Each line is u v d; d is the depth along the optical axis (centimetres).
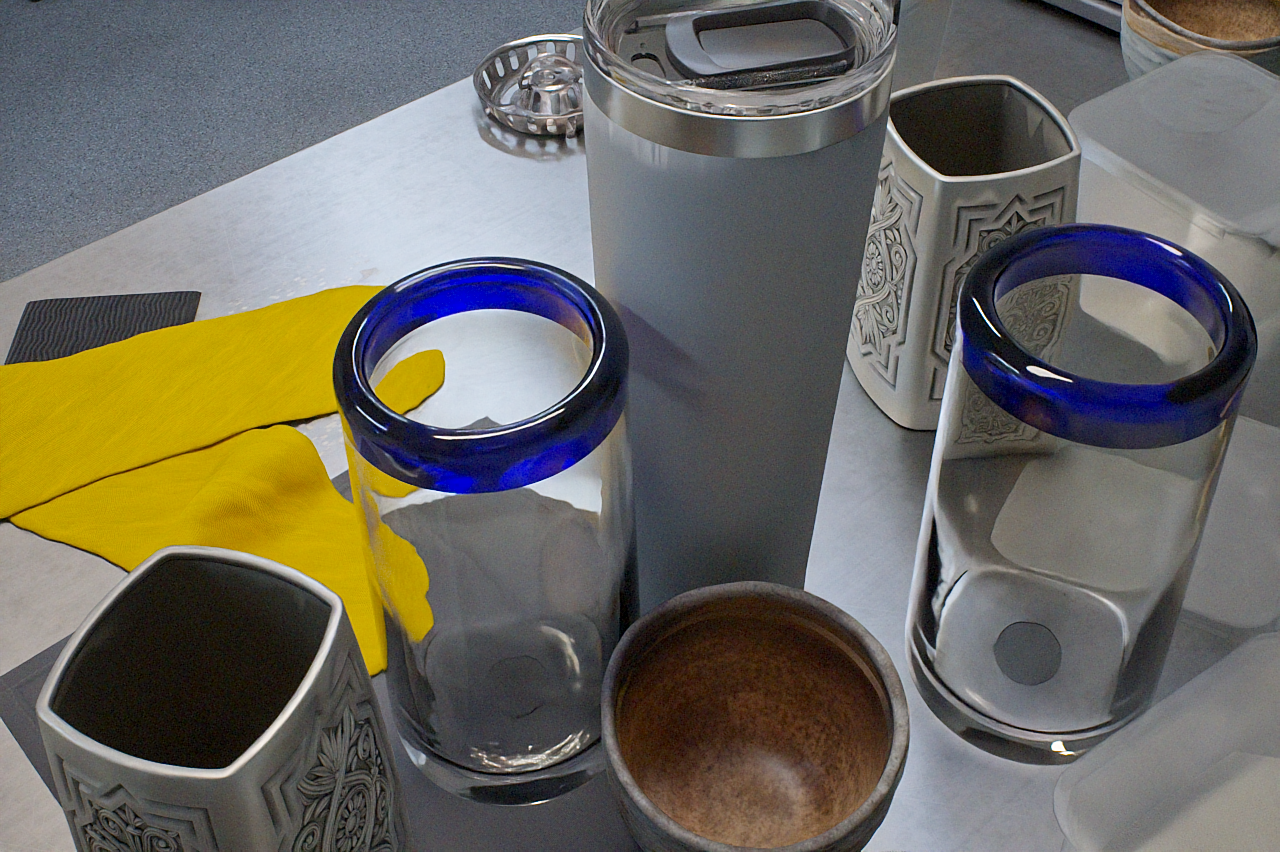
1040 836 46.6
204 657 44.0
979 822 47.0
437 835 46.9
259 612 42.0
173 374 62.9
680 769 46.6
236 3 284.2
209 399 61.7
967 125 59.9
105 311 66.5
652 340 43.2
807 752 46.8
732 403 43.8
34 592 54.8
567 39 81.2
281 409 61.3
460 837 46.9
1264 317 65.0
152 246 70.5
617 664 43.1
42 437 60.2
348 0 284.2
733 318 41.7
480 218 71.6
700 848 39.3
